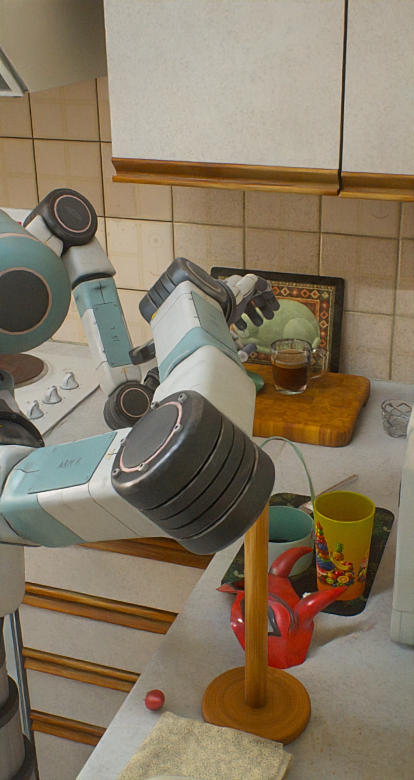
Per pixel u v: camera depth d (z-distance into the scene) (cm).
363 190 149.9
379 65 140.7
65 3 158.3
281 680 109.0
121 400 145.2
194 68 150.0
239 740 99.0
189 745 100.0
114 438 78.0
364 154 146.4
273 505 148.1
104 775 98.7
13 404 108.0
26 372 193.4
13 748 130.8
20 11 145.7
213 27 146.6
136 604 157.6
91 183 197.6
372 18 138.5
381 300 186.6
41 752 179.0
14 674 172.8
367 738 103.1
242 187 154.4
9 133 199.5
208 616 122.9
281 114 148.3
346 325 191.1
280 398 177.2
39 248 100.7
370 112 143.7
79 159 196.4
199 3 145.9
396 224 179.9
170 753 99.0
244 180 155.8
